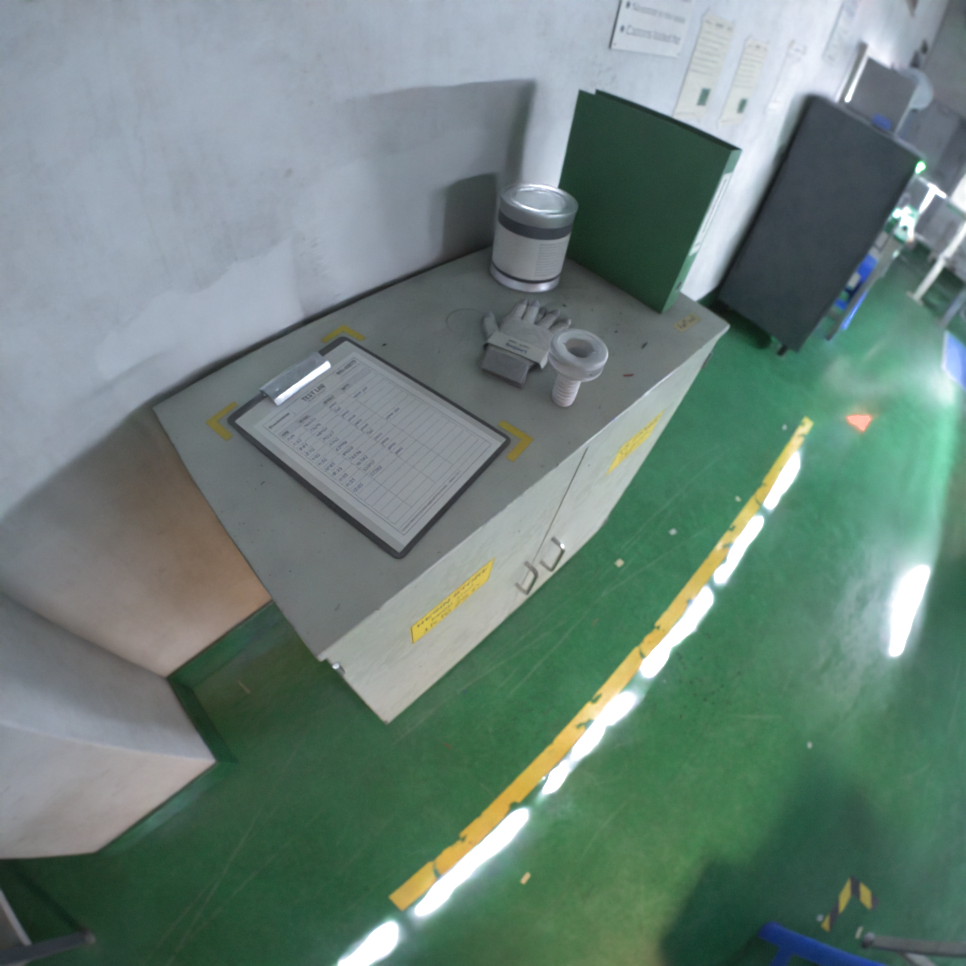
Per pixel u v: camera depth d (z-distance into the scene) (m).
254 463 0.562
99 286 0.445
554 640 1.410
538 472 0.599
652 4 0.657
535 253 0.744
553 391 0.662
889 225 1.896
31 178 0.304
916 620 1.553
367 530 0.527
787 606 1.543
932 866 1.003
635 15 0.661
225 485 0.541
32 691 0.491
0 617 0.515
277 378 0.619
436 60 0.535
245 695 1.217
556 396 0.656
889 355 2.615
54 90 0.260
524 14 0.548
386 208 0.680
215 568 0.973
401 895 0.988
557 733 1.261
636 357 0.746
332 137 0.531
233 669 1.251
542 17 0.570
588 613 1.467
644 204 0.712
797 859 1.072
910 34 1.857
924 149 3.338
